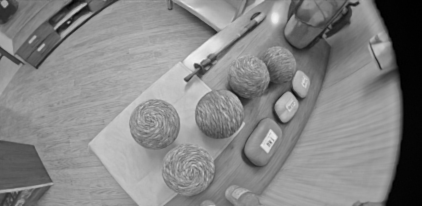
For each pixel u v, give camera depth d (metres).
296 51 0.576
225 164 0.484
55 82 1.449
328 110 0.382
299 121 0.497
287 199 0.313
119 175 0.492
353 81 0.270
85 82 1.415
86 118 1.327
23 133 1.335
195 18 1.535
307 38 0.455
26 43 1.134
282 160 0.469
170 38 1.476
